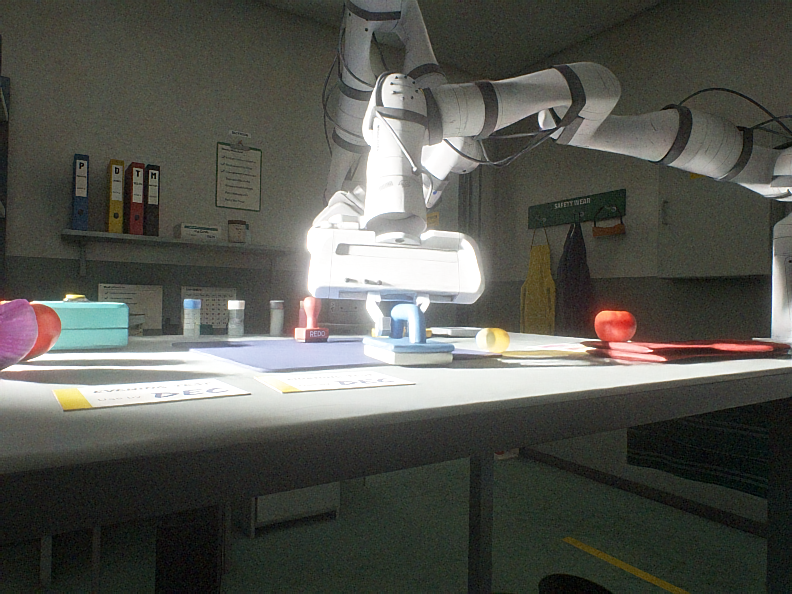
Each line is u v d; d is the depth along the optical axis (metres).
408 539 2.096
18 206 2.129
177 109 2.456
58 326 0.496
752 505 2.217
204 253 2.525
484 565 1.187
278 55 2.721
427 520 2.284
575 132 0.801
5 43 2.103
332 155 1.131
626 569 1.891
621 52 2.778
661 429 0.945
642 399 0.429
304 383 0.392
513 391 0.382
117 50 2.319
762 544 2.117
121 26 2.328
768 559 0.707
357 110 1.023
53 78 2.191
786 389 0.577
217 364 0.505
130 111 2.349
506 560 1.941
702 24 2.431
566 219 3.036
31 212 2.152
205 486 0.242
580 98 0.744
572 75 0.751
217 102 2.555
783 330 0.866
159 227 2.416
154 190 2.208
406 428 0.303
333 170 1.133
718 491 2.330
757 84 2.235
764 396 0.548
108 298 2.301
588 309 2.834
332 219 0.637
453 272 0.601
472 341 0.886
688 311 2.457
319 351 0.619
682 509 2.454
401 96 0.646
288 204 2.755
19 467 0.205
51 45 2.187
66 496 0.212
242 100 2.621
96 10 2.275
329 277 0.576
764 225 2.081
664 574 1.862
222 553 1.950
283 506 2.126
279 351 0.609
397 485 2.713
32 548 1.958
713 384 0.491
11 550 1.940
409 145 0.641
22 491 0.204
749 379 0.530
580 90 0.744
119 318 0.603
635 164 2.697
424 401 0.336
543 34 2.924
